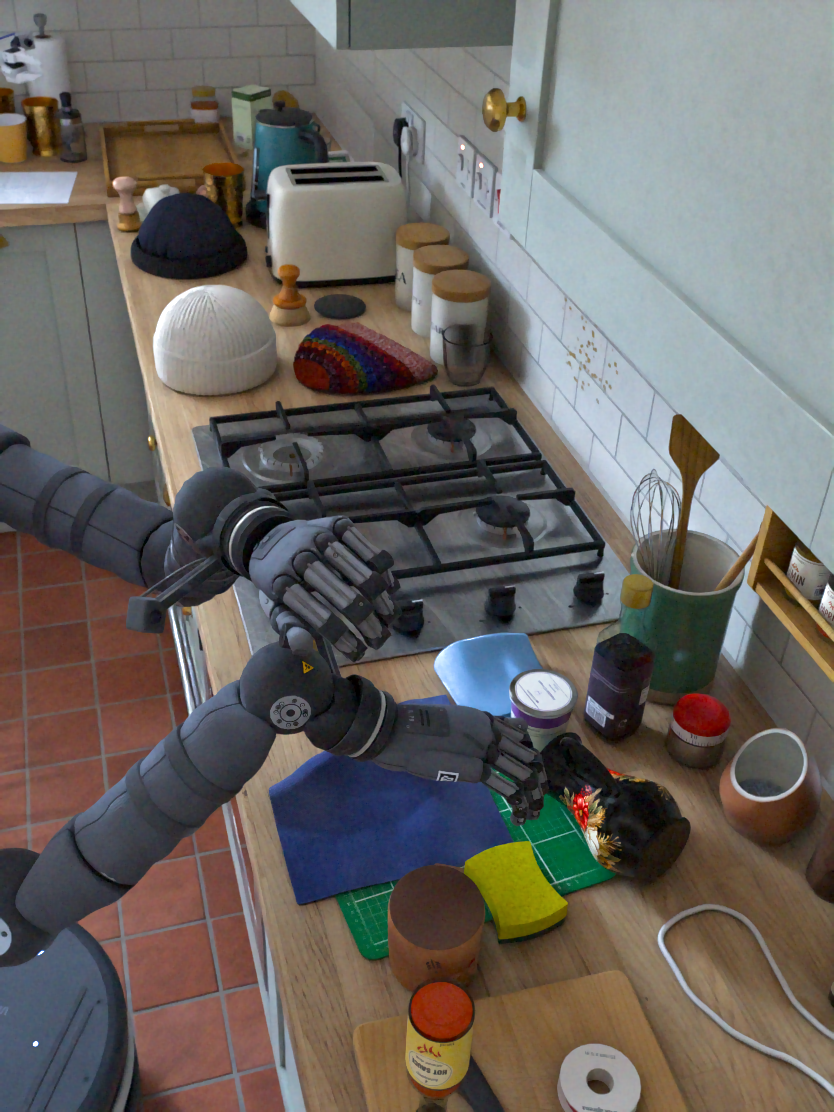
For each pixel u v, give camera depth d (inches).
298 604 30.46
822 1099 37.88
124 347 111.02
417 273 80.04
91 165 109.05
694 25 28.08
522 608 57.55
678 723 48.84
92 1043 65.56
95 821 36.24
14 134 106.95
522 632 56.06
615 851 42.81
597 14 32.85
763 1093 37.97
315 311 85.02
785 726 51.64
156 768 35.56
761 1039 39.52
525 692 47.51
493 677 51.98
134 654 107.60
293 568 30.98
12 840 89.67
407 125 92.40
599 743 50.55
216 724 34.88
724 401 28.56
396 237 83.37
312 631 38.88
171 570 44.68
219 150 112.97
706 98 28.01
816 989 41.16
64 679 104.46
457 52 80.34
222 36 118.51
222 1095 74.02
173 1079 74.74
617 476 64.88
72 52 115.44
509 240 75.79
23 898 36.30
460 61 80.01
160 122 115.52
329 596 30.47
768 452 26.99
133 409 115.07
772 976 41.52
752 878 44.99
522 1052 37.96
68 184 104.56
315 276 87.68
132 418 115.61
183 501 35.97
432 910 38.98
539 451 68.13
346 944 41.90
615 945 42.31
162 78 119.22
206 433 69.96
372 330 80.91
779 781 48.17
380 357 75.63
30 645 107.97
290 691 34.30
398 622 55.38
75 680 104.42
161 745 36.00
